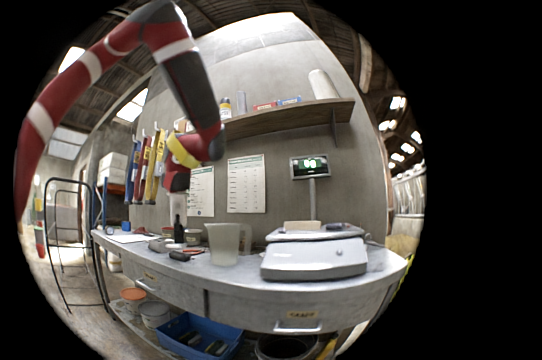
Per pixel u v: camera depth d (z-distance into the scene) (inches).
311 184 23.71
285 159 29.77
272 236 17.04
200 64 10.32
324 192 25.22
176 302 17.91
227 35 43.30
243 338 24.10
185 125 35.48
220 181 36.64
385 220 17.24
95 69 7.70
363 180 21.14
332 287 9.18
